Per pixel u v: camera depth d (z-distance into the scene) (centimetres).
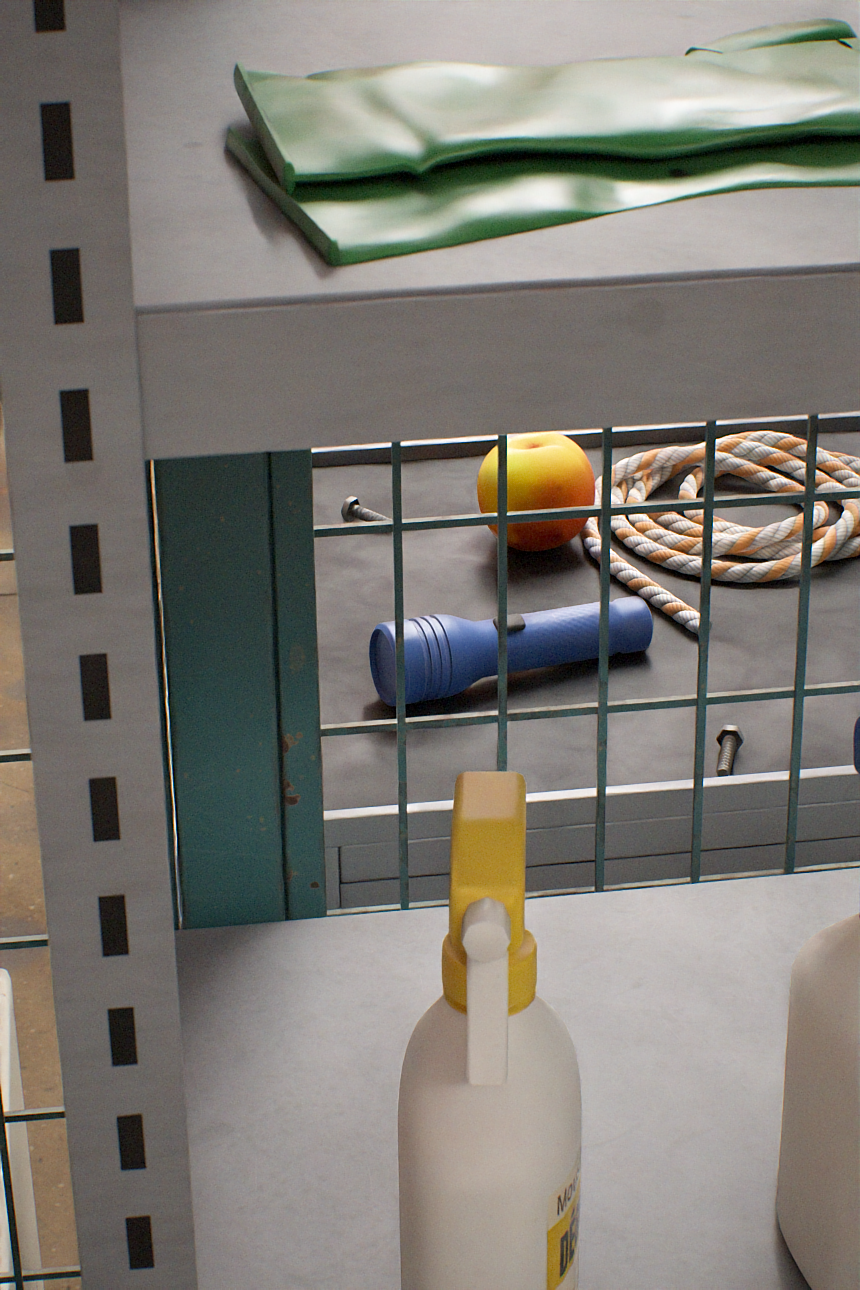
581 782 139.0
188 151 82.8
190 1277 84.3
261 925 125.2
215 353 71.3
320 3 99.0
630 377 73.3
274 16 97.4
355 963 122.4
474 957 85.0
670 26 95.5
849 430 179.4
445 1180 90.5
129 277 69.8
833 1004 97.0
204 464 117.8
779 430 178.6
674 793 136.5
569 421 73.6
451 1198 90.6
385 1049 116.5
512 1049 91.8
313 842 128.4
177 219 77.0
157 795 76.6
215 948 123.6
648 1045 116.5
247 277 72.5
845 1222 98.0
